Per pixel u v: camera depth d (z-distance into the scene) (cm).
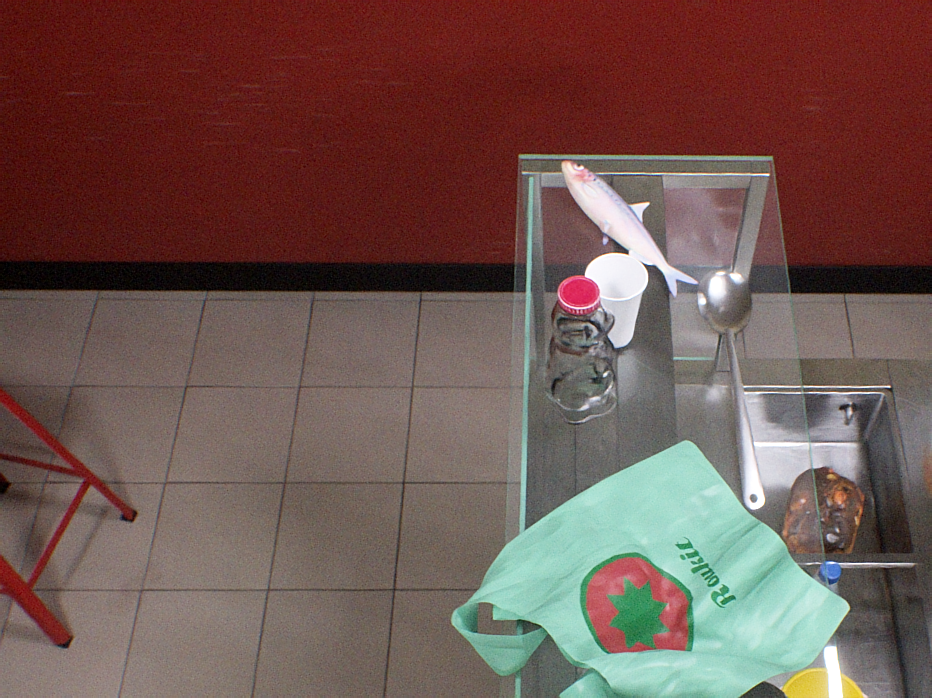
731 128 259.9
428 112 254.9
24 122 256.2
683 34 237.6
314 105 252.9
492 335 300.6
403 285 305.2
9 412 285.0
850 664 173.2
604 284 126.9
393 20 233.9
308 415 286.2
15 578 231.1
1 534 267.0
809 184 275.4
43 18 232.7
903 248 295.6
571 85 248.8
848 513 176.3
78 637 253.8
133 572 262.5
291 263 297.8
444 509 272.8
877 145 264.8
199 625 255.9
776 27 236.4
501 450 281.8
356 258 296.8
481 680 250.4
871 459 189.9
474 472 278.3
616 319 124.2
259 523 269.8
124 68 243.7
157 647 252.9
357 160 267.2
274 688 248.5
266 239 290.2
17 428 282.6
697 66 244.8
